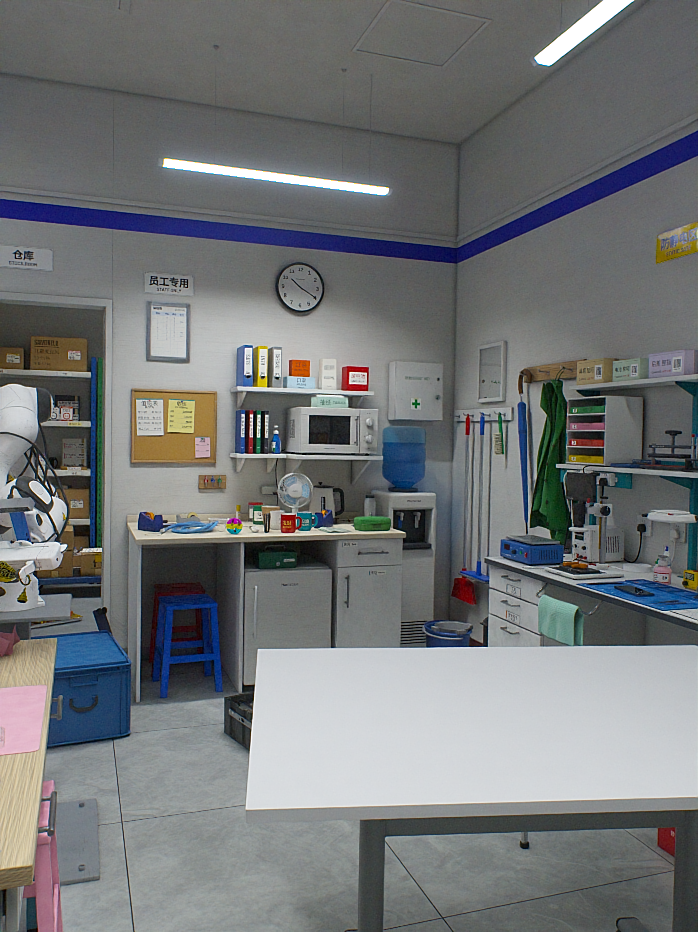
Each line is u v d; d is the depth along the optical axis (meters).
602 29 3.589
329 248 4.764
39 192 4.204
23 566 1.835
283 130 4.645
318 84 4.202
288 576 3.996
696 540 3.041
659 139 3.282
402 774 1.291
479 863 2.404
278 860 2.400
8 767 1.263
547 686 1.769
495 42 3.724
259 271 4.629
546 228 4.079
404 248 4.925
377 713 1.575
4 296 4.171
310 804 1.180
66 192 4.263
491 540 4.602
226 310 4.573
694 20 3.102
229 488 4.619
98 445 6.706
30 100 4.187
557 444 3.783
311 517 4.198
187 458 4.522
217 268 4.547
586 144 3.761
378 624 4.171
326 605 4.069
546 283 4.076
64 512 2.033
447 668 1.893
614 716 1.583
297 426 4.429
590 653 2.051
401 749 1.395
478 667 1.906
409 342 4.962
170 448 4.488
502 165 4.509
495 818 1.633
